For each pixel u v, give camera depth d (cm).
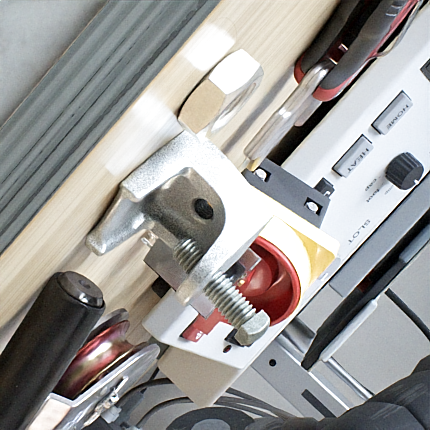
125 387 55.9
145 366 55.3
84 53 29.6
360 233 67.8
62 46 30.7
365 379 118.6
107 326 53.6
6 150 30.1
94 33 29.6
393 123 60.5
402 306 103.1
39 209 29.9
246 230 36.2
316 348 73.4
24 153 30.0
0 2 31.2
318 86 44.9
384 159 63.5
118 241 37.5
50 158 29.8
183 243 36.1
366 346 118.7
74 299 36.5
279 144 62.4
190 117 33.9
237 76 33.5
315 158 59.7
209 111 33.5
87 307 36.6
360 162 61.2
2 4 31.2
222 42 32.2
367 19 44.8
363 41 43.1
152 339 75.1
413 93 60.7
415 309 117.5
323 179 60.8
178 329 61.9
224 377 71.3
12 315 37.2
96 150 29.7
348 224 66.1
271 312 54.2
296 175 60.0
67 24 30.7
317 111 65.5
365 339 118.7
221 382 71.8
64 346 37.0
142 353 52.0
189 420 17.0
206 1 28.9
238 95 35.5
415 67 59.1
